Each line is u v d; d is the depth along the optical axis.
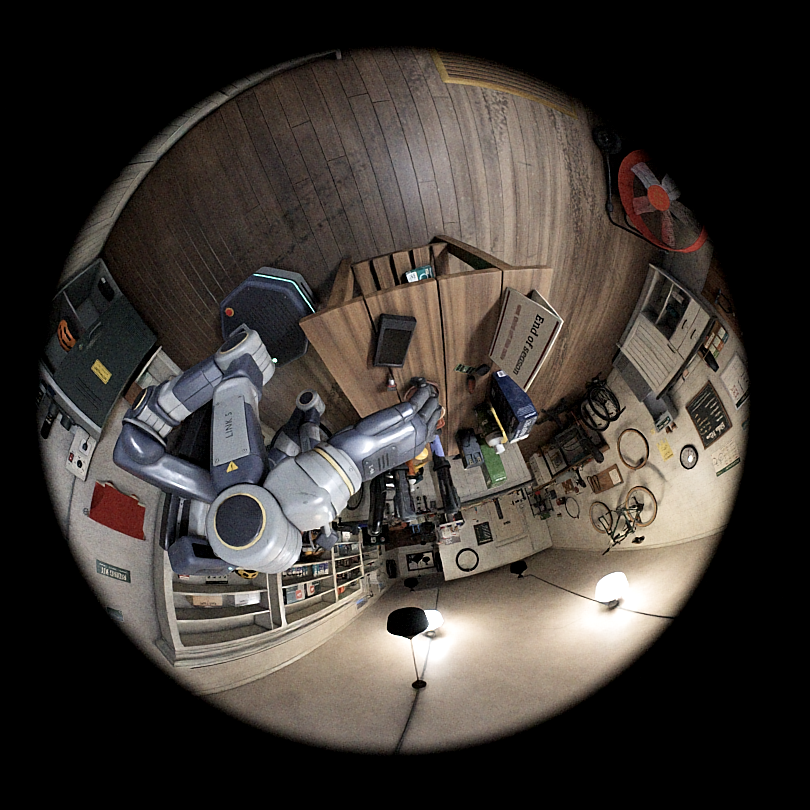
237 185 0.394
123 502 0.420
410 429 0.200
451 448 1.034
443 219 0.724
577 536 2.897
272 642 0.762
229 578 1.058
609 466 2.167
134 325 0.552
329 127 0.293
